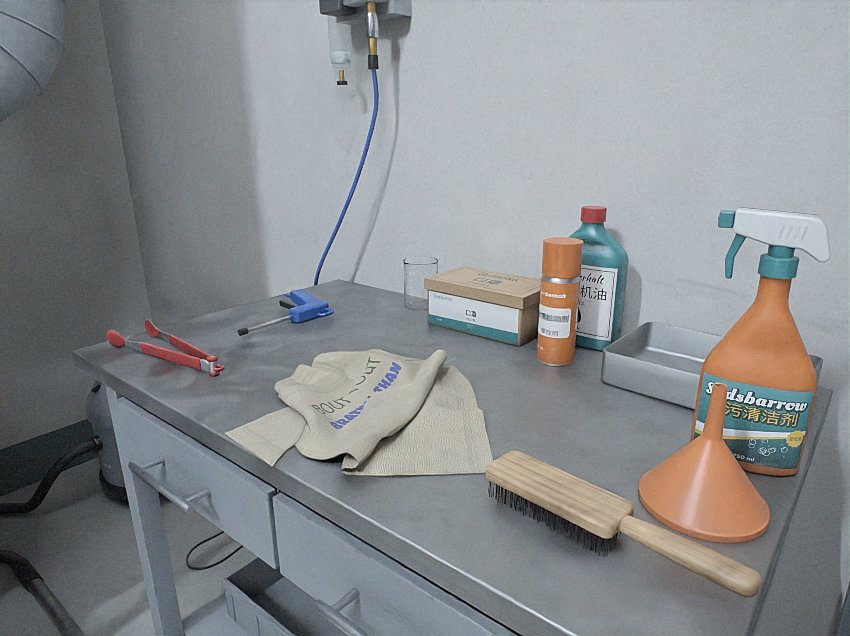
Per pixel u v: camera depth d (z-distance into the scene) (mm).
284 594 1258
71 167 1889
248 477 732
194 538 1709
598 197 972
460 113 1102
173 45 1652
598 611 438
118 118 1968
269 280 1641
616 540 513
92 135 1918
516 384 822
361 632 568
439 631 550
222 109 1580
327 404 749
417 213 1232
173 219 1902
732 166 834
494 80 1040
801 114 768
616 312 912
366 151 1185
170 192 1870
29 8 1270
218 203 1708
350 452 603
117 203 2021
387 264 1327
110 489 1810
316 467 627
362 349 957
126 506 1857
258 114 1487
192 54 1604
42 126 1805
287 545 698
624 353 873
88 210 1953
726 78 812
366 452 614
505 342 975
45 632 1395
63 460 1715
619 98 910
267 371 874
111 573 1578
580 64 936
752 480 597
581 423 714
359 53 1223
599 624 427
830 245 784
